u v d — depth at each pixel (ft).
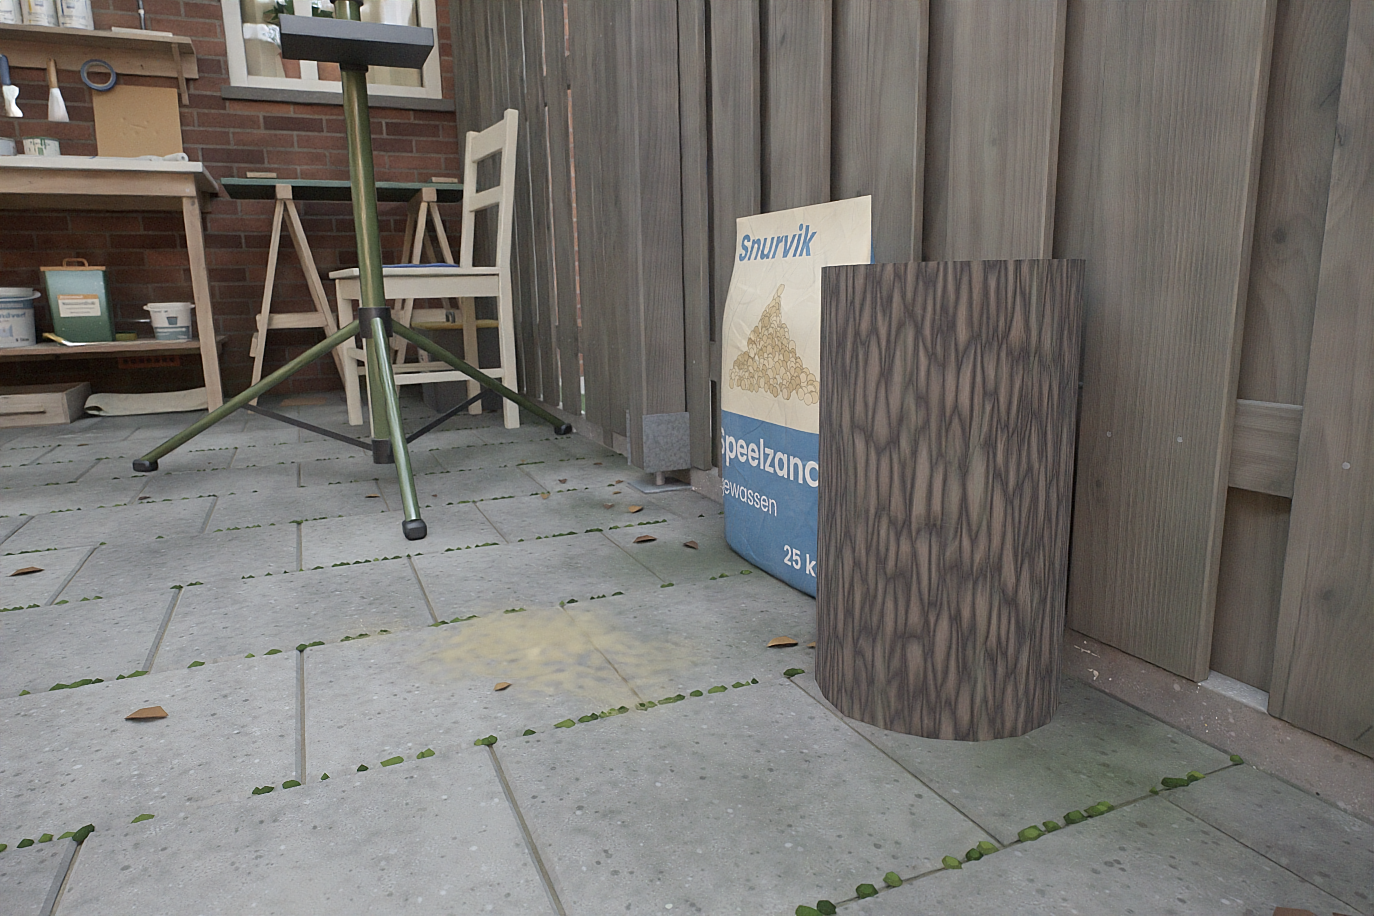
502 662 3.011
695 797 2.189
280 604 3.626
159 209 10.362
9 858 2.008
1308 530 2.100
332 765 2.376
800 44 3.909
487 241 10.728
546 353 8.525
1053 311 2.249
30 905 1.850
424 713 2.659
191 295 10.774
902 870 1.901
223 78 10.525
